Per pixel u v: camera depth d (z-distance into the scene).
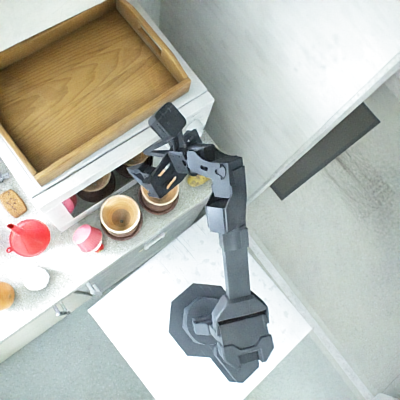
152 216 1.040
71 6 0.572
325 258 2.033
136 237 1.019
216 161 0.605
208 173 0.610
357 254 2.066
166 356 1.079
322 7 0.728
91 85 0.818
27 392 1.672
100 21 0.862
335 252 2.050
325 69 0.812
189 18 1.136
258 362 1.059
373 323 1.980
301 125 0.990
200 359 1.090
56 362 1.719
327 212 2.104
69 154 0.735
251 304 0.682
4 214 0.985
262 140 1.196
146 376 1.058
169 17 1.231
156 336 1.089
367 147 2.250
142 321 1.094
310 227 2.067
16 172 0.756
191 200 1.068
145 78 0.842
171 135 0.598
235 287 0.671
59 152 0.770
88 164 0.791
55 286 0.958
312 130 0.965
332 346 1.917
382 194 2.183
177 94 0.828
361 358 1.924
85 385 1.712
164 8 1.224
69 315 1.778
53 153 0.768
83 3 0.583
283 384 1.837
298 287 1.971
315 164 2.163
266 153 1.223
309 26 0.780
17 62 0.807
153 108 0.803
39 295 0.947
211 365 1.090
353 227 2.104
